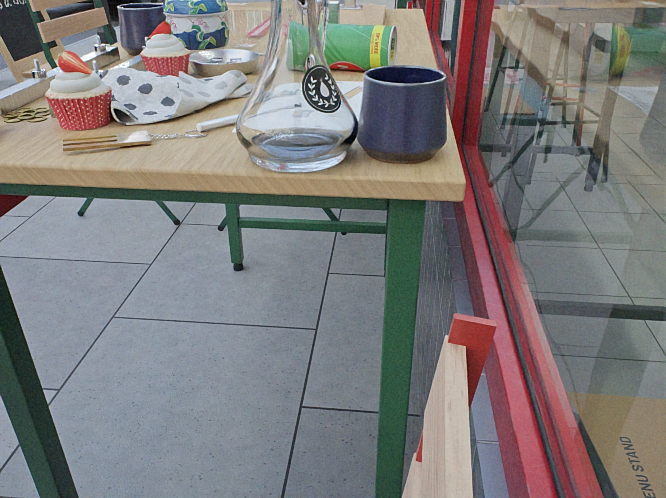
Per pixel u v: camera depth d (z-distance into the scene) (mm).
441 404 282
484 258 768
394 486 774
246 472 1206
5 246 2050
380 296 1766
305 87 505
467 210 895
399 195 528
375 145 540
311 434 1294
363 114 546
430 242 1261
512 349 605
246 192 543
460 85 1099
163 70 818
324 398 1390
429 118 526
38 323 1657
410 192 525
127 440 1283
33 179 560
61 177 555
